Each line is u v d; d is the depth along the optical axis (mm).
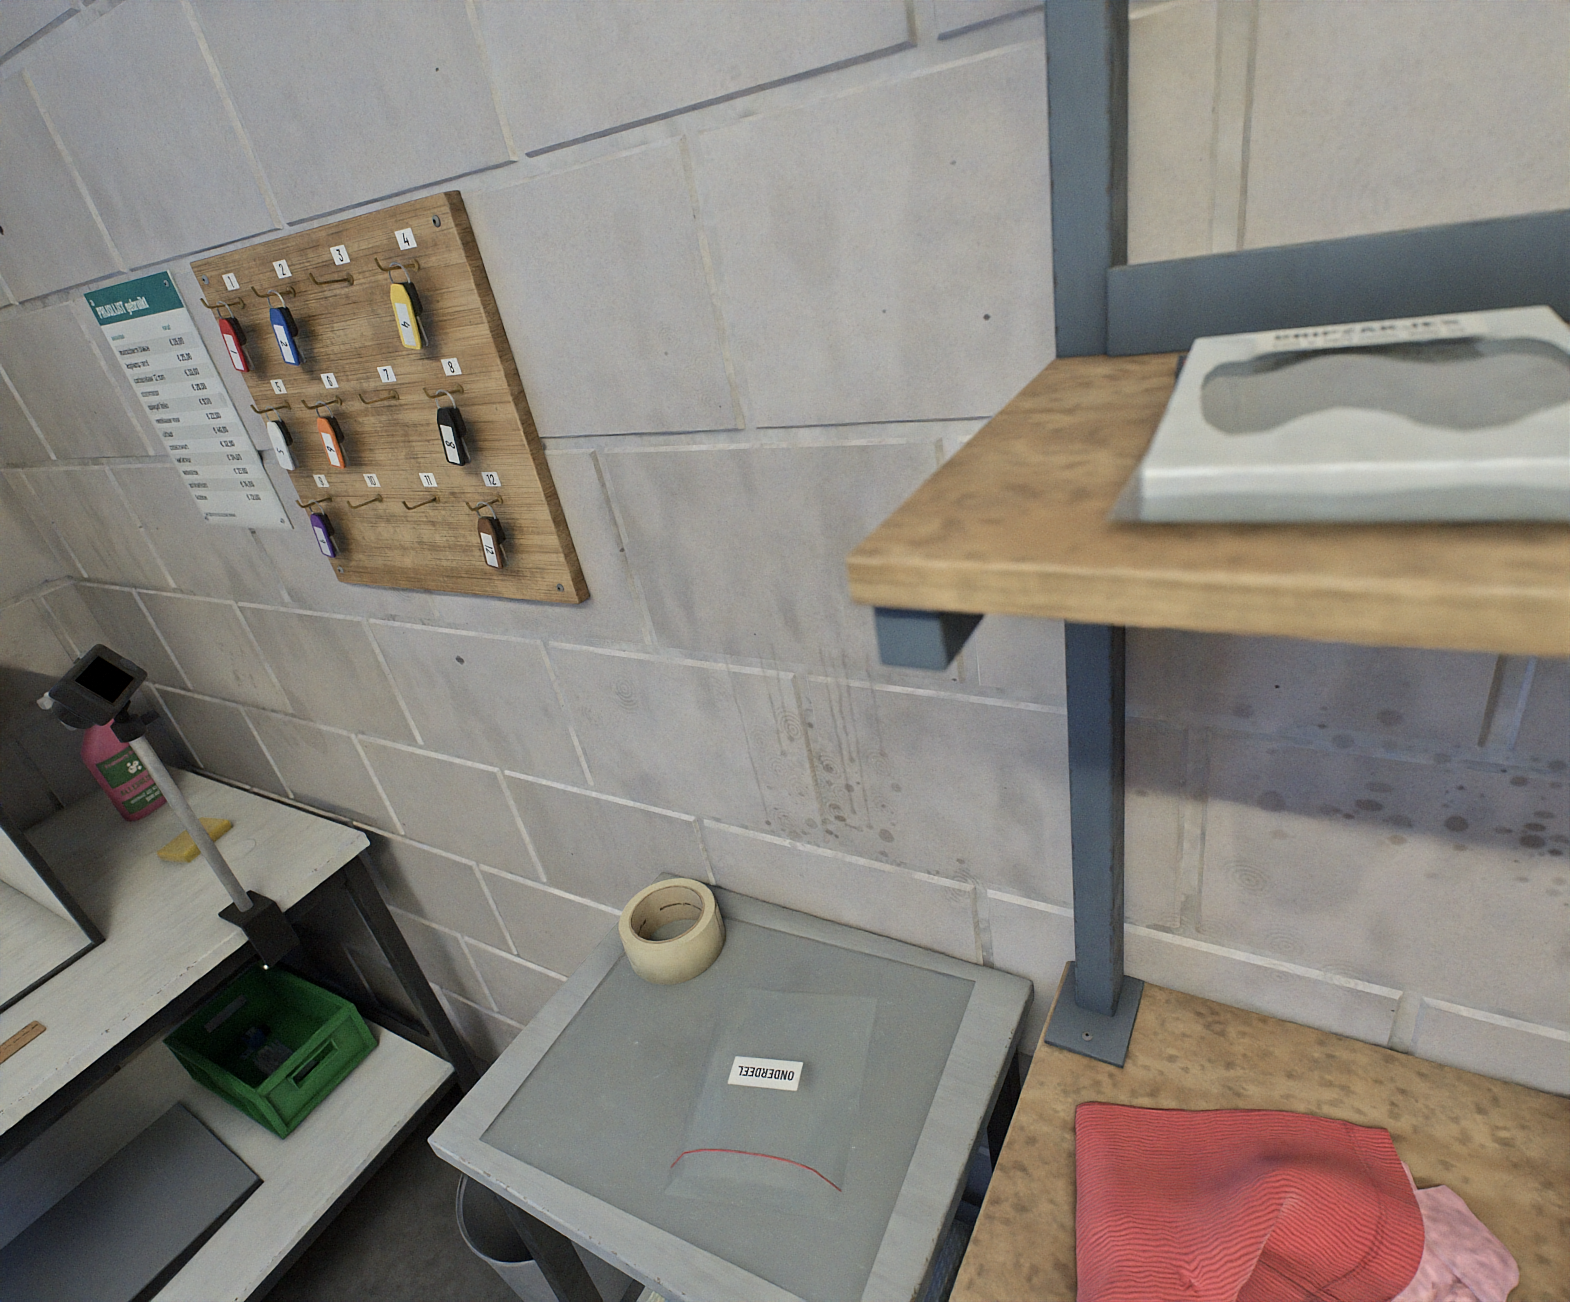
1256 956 678
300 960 2016
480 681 1040
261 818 1422
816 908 929
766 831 914
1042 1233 580
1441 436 236
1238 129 432
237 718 1497
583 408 737
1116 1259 520
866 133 515
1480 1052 617
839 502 655
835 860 872
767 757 845
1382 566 215
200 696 1541
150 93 811
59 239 1015
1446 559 212
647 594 814
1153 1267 511
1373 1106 609
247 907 1202
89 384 1158
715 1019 830
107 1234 1381
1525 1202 543
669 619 816
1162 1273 507
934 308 547
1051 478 311
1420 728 527
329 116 716
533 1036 854
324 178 754
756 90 538
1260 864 630
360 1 645
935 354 561
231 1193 1402
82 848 1449
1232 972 692
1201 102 430
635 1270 650
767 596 739
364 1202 1669
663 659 853
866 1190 665
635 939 874
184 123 809
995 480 321
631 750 954
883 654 310
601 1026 848
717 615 781
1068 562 250
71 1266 1346
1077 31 394
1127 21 409
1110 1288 506
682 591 788
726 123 559
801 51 510
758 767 860
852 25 490
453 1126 783
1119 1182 566
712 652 809
